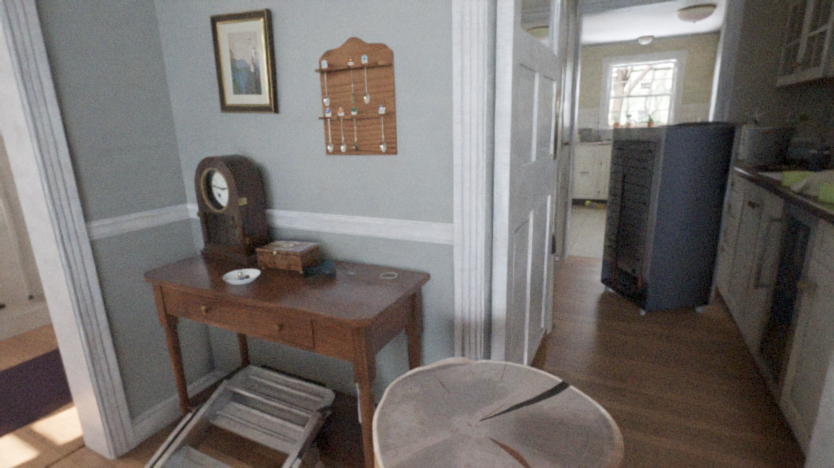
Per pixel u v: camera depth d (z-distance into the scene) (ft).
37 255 4.897
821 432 3.465
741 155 9.826
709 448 5.191
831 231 4.475
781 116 9.623
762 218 6.792
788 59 9.248
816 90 9.252
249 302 3.844
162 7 5.293
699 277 8.576
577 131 21.632
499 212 4.067
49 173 4.481
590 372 6.858
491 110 3.914
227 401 4.878
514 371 3.024
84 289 4.867
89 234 4.879
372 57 4.110
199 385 6.367
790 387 5.103
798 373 4.990
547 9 9.071
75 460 5.346
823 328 4.504
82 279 4.839
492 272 4.434
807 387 4.733
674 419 5.716
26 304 8.989
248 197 4.754
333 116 4.357
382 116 4.102
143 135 5.358
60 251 4.654
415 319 4.341
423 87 3.985
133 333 5.457
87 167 4.828
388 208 4.481
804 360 4.870
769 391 6.221
